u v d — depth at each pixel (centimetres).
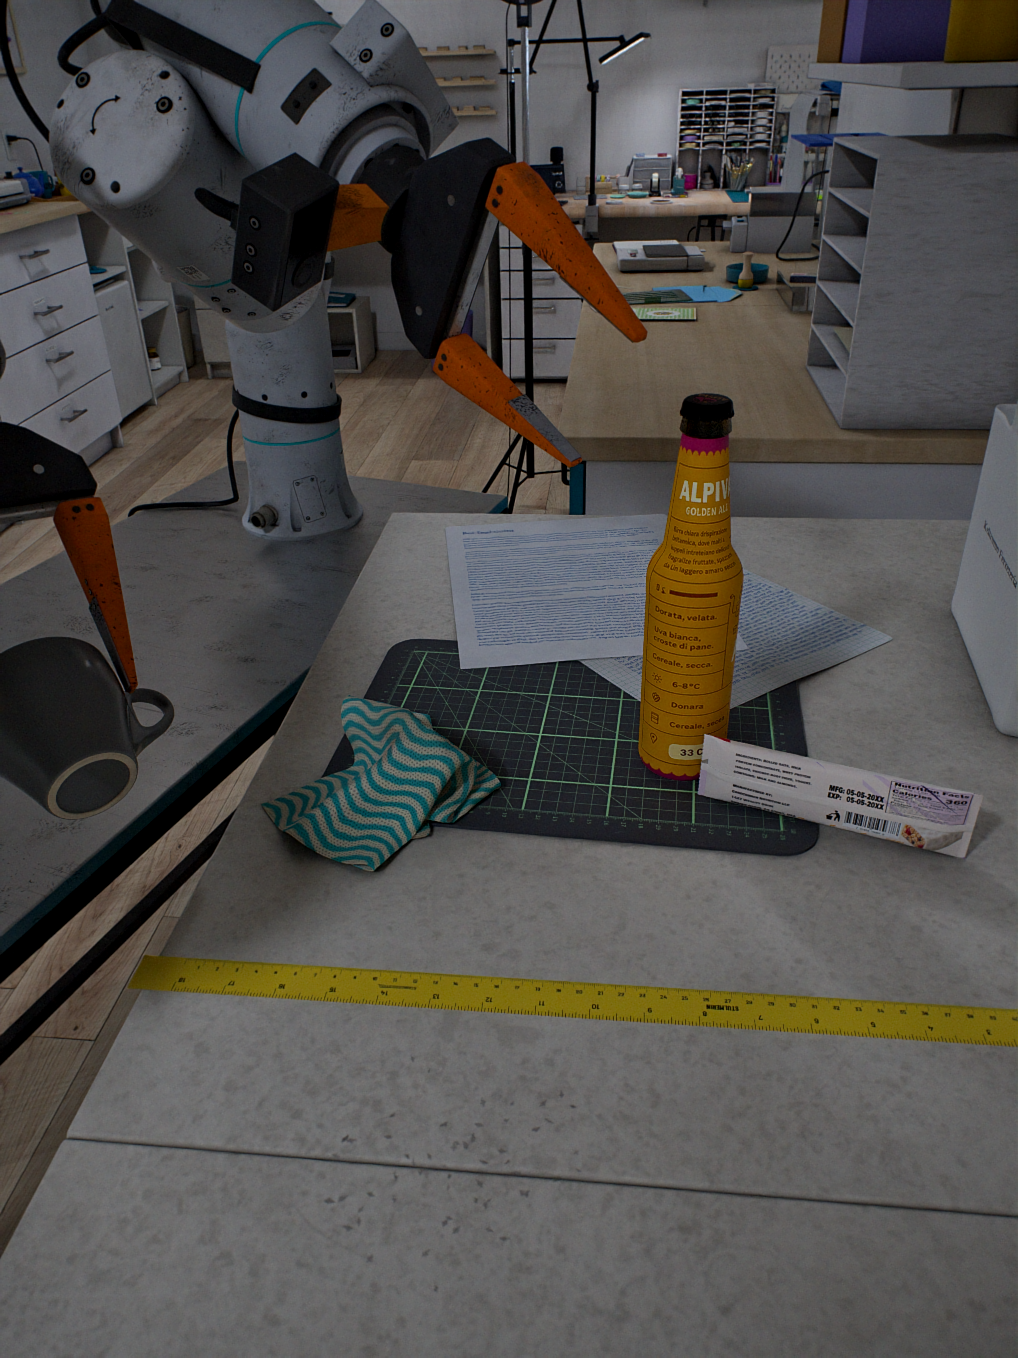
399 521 101.0
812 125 467.4
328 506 132.2
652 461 123.1
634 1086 44.8
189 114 62.3
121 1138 43.3
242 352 122.0
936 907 53.6
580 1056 46.2
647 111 473.6
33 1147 144.0
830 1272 37.7
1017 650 64.1
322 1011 48.8
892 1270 37.7
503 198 55.1
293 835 58.2
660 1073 45.3
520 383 478.9
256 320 79.5
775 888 55.1
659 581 57.1
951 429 120.6
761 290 194.6
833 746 66.2
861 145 118.4
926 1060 45.5
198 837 201.4
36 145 446.2
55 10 457.6
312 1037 47.5
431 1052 46.6
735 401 132.8
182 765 89.4
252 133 61.7
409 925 53.5
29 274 341.5
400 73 59.7
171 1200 40.8
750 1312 36.6
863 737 67.0
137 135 62.2
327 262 119.3
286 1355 35.8
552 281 449.8
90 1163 42.3
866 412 120.5
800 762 57.5
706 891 55.1
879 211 109.6
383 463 387.8
